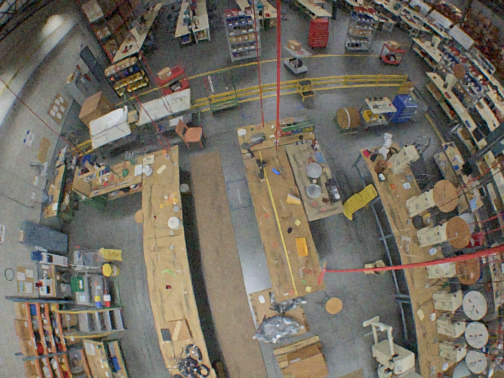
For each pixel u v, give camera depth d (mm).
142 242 4706
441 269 2792
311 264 3489
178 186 4268
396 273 3989
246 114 6017
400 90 4800
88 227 4940
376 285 3949
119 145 5800
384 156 4006
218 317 3952
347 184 4956
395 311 3629
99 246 4700
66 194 5054
